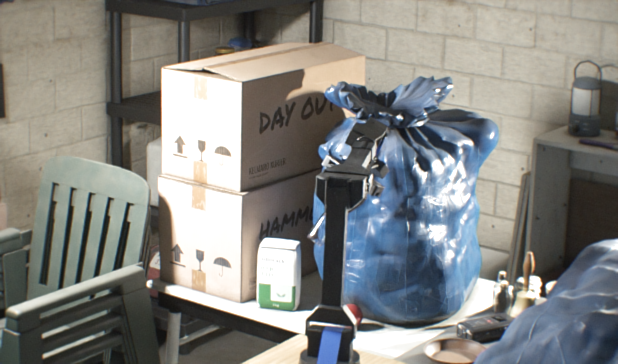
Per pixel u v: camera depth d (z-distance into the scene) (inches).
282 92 137.18
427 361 121.08
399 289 130.59
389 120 128.48
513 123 191.51
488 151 136.87
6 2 176.36
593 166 183.80
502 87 191.43
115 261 140.66
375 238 130.39
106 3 190.62
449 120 136.82
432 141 132.57
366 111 129.03
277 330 134.54
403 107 132.77
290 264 134.20
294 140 140.21
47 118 186.15
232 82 132.72
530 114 189.56
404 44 199.99
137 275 135.57
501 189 194.88
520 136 191.24
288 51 144.25
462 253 134.96
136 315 136.00
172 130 139.02
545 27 185.36
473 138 135.16
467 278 135.57
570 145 173.85
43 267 147.34
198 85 135.58
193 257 139.85
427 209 130.10
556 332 108.44
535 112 189.01
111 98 194.17
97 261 142.24
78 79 189.52
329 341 108.58
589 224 186.63
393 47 201.27
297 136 140.48
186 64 139.19
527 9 186.48
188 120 137.36
